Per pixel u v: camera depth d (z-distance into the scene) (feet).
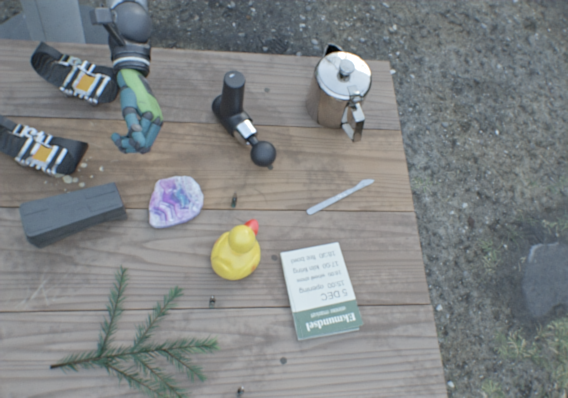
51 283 3.209
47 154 3.452
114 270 3.297
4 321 3.085
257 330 3.284
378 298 3.484
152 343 3.161
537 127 7.536
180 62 3.982
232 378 3.151
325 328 3.317
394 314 3.458
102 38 6.452
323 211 3.674
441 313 6.218
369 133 3.987
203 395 3.090
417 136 7.163
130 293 3.257
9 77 3.716
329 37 7.613
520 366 6.109
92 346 3.104
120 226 3.414
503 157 7.240
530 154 7.329
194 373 3.130
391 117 4.075
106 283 3.258
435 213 6.735
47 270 3.236
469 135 7.300
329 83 3.657
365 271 3.545
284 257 3.460
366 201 3.755
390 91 4.173
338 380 3.239
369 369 3.293
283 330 3.308
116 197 3.255
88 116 3.689
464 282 6.419
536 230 6.861
